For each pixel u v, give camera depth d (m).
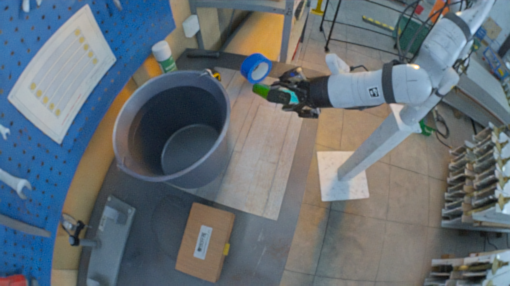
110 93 0.493
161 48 0.579
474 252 1.067
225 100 0.446
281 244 0.522
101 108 0.471
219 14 1.048
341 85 0.361
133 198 0.542
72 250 0.377
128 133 0.435
